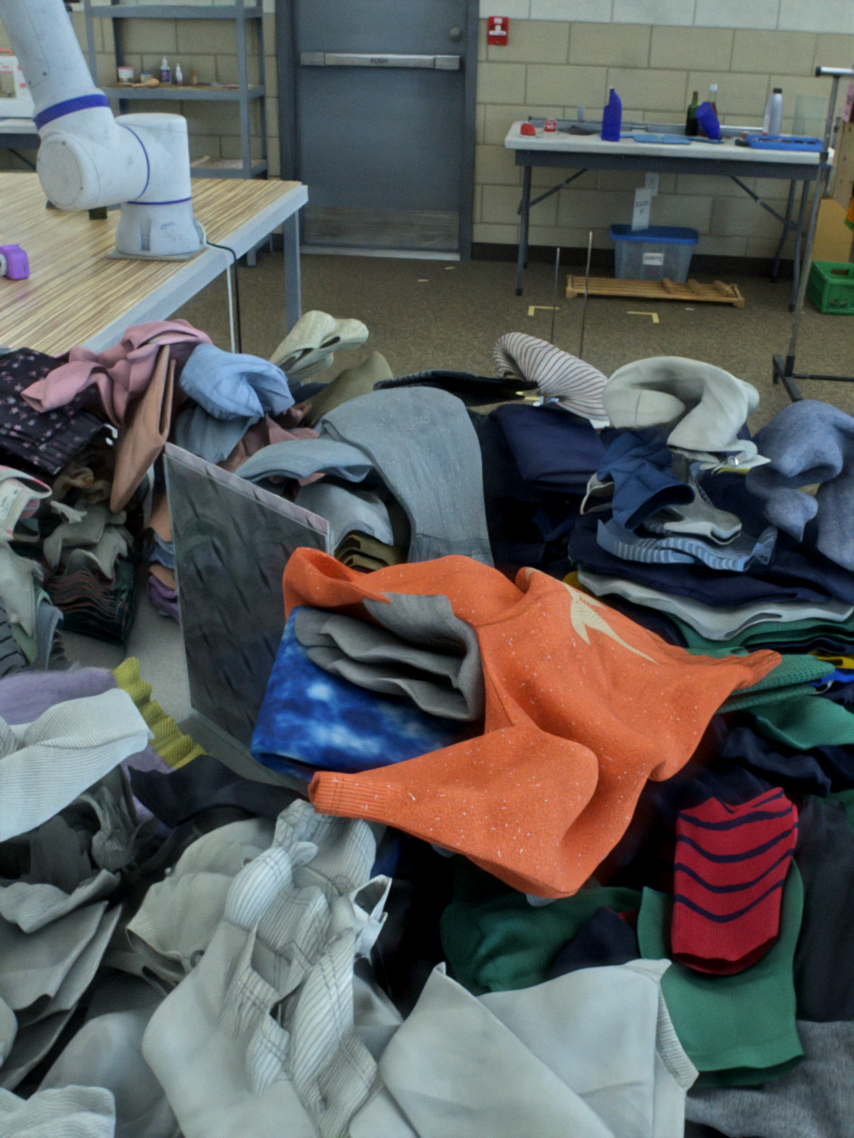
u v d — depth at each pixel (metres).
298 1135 0.451
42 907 0.584
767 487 0.916
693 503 0.963
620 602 0.925
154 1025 0.478
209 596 0.997
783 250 5.890
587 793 0.583
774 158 4.952
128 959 0.586
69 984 0.570
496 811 0.543
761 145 4.988
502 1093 0.438
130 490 1.214
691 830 0.660
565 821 0.565
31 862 0.636
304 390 1.495
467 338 4.803
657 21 5.444
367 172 6.101
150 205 2.429
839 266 5.577
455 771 0.586
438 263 6.030
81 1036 0.544
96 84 5.507
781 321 5.183
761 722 0.743
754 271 5.955
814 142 5.143
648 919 0.653
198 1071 0.471
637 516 0.925
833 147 5.462
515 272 5.889
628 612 0.918
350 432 1.083
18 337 1.943
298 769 0.604
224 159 5.934
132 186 2.343
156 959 0.572
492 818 0.539
